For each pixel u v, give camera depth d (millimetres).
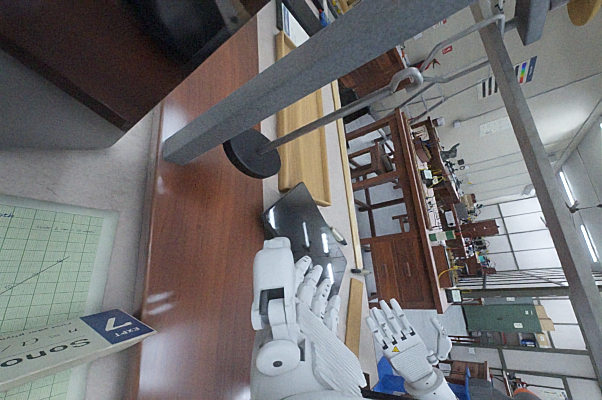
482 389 1758
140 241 234
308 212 433
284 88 171
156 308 218
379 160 1877
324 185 552
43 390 169
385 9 130
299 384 93
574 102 4050
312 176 524
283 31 533
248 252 317
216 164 307
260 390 95
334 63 154
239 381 267
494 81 3421
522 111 135
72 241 198
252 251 323
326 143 630
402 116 1759
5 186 176
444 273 1483
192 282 249
